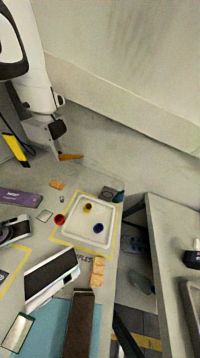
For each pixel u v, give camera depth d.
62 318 0.193
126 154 0.420
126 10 0.179
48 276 0.191
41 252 0.247
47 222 0.294
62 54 0.242
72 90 0.276
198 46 0.189
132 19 0.185
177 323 0.241
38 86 0.192
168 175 0.451
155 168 0.439
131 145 0.382
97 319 0.205
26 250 0.241
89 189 0.429
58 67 0.246
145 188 0.567
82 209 0.353
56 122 0.266
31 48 0.157
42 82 0.193
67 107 0.333
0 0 0.115
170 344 0.216
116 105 0.277
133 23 0.187
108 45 0.214
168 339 0.222
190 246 0.401
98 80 0.246
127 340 0.329
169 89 0.242
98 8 0.185
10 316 0.178
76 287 0.227
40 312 0.189
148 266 0.851
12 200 0.283
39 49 0.168
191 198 0.535
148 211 0.475
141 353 0.296
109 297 0.233
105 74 0.250
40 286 0.180
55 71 0.253
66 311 0.200
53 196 0.355
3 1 0.120
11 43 0.131
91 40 0.215
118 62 0.229
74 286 0.227
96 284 0.230
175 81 0.230
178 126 0.279
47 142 0.269
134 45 0.206
